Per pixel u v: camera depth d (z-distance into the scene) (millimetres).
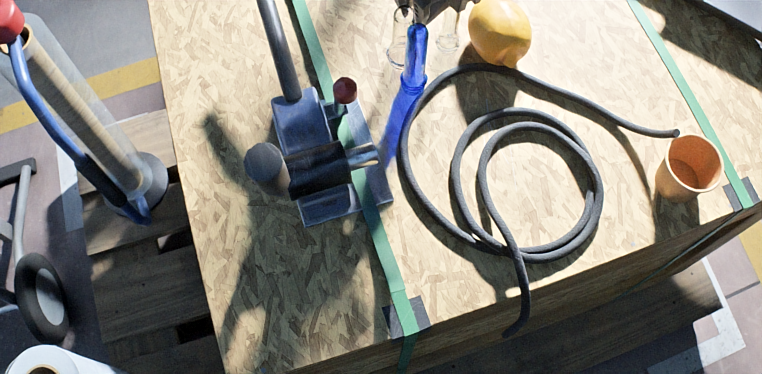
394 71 784
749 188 716
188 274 1217
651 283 1146
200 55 797
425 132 750
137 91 1552
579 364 1139
